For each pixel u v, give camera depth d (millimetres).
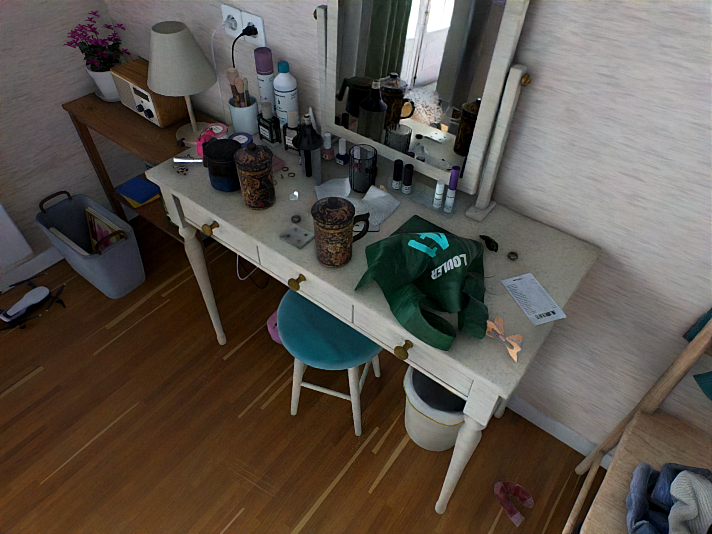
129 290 1934
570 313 1240
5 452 1507
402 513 1394
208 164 1140
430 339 871
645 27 808
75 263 1879
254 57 1430
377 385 1671
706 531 818
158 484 1442
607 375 1284
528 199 1124
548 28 896
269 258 1150
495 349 882
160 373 1694
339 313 1091
